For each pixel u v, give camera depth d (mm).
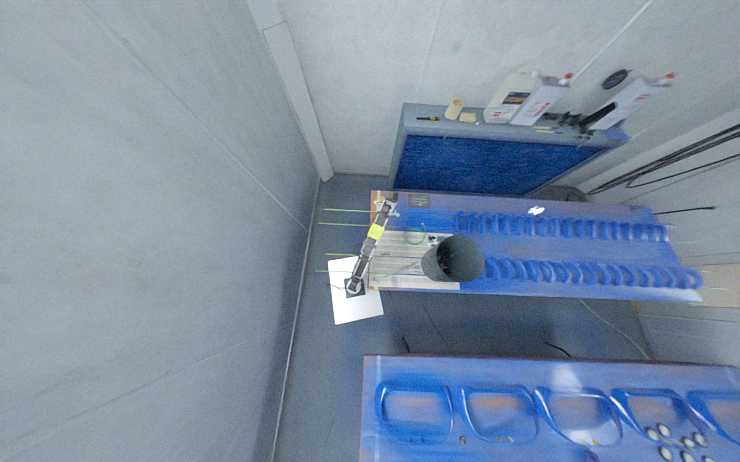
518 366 917
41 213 332
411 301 1721
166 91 520
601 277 1094
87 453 403
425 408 844
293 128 1372
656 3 834
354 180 2164
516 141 1391
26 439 326
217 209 720
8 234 302
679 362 981
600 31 933
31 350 328
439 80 1186
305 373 1495
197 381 669
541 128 1300
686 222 1512
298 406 1420
